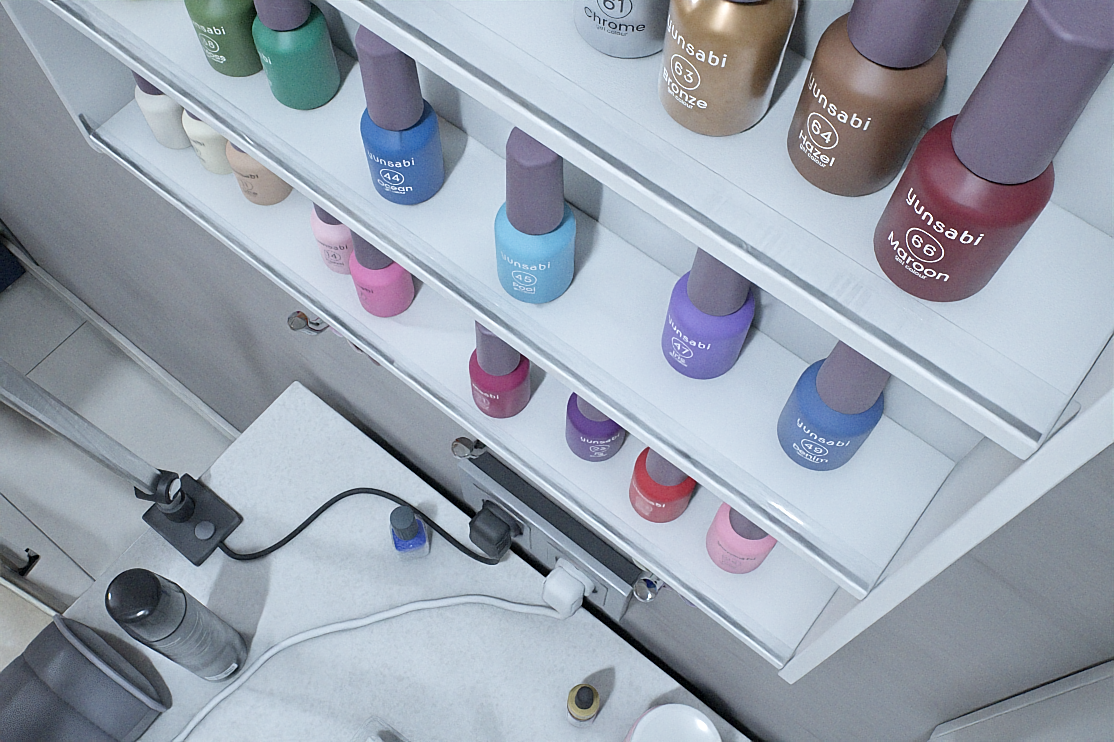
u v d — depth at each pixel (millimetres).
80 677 815
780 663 459
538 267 360
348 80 427
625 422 367
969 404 228
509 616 910
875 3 205
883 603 336
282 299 869
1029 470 231
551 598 788
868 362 294
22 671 827
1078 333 235
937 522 301
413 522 868
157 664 890
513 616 910
